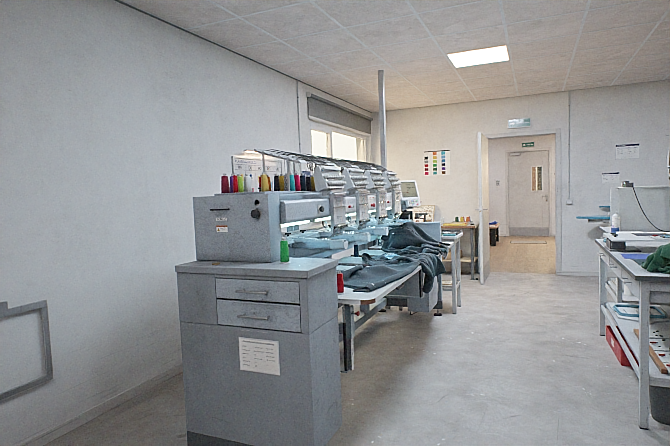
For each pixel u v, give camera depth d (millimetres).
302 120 5529
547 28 3932
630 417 2643
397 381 3264
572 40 4287
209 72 3951
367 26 3718
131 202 3177
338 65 4830
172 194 3536
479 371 3385
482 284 6351
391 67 4981
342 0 3196
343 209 2963
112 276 3029
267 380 2132
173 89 3555
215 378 2255
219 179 4065
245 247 2308
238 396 2207
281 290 2063
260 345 2131
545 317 4693
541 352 3720
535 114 6820
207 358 2265
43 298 2603
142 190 3266
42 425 2592
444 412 2786
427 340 4122
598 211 6589
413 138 7581
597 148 6533
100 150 2953
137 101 3232
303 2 3199
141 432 2687
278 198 2324
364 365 3588
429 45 4272
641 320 2474
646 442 2385
